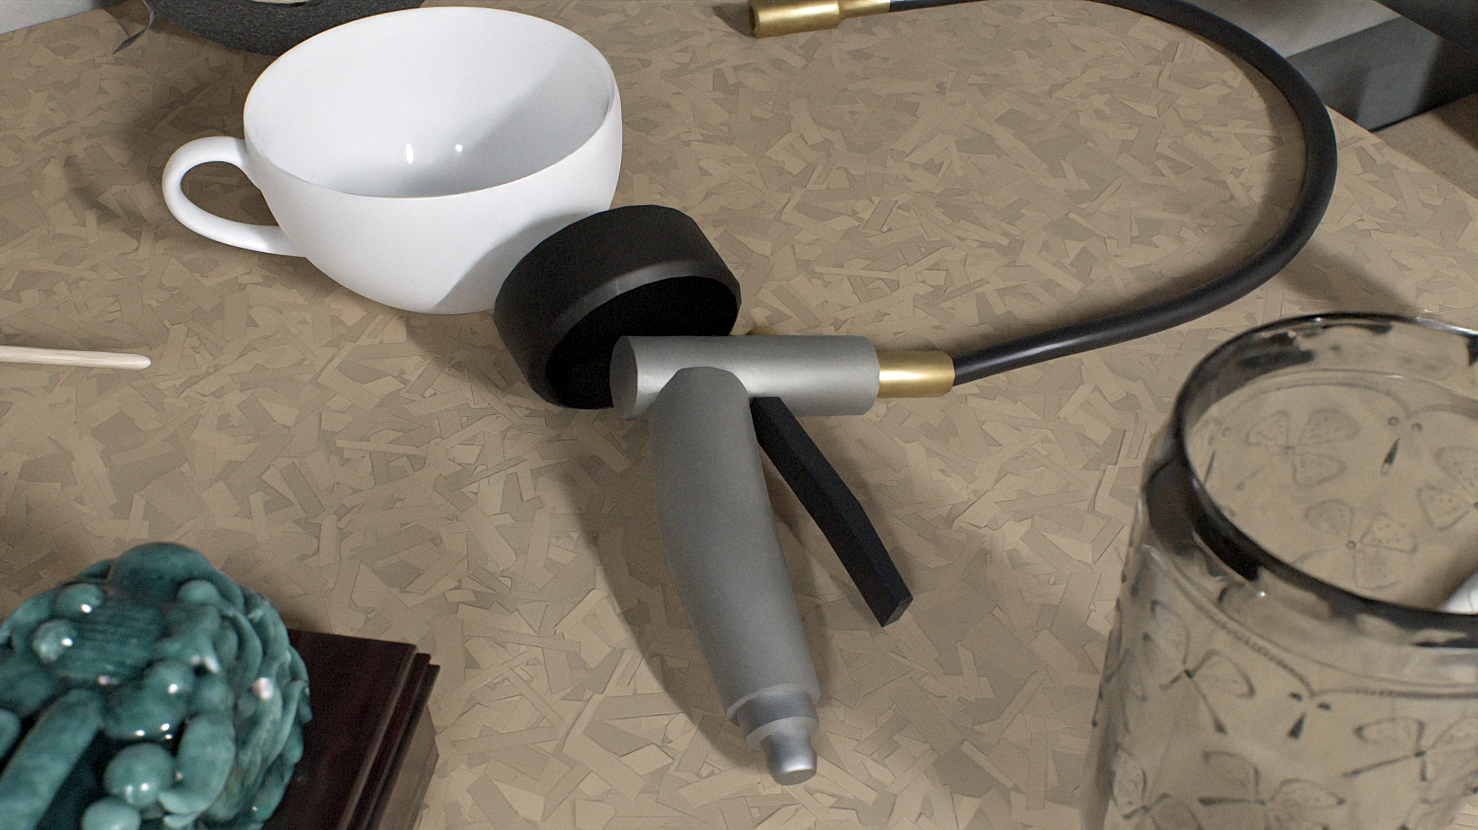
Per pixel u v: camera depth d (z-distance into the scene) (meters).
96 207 0.526
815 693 0.366
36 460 0.443
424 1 0.618
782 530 0.422
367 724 0.324
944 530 0.421
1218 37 0.584
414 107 0.509
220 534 0.423
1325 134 0.530
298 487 0.435
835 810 0.362
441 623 0.401
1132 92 0.568
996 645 0.394
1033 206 0.521
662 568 0.413
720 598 0.372
